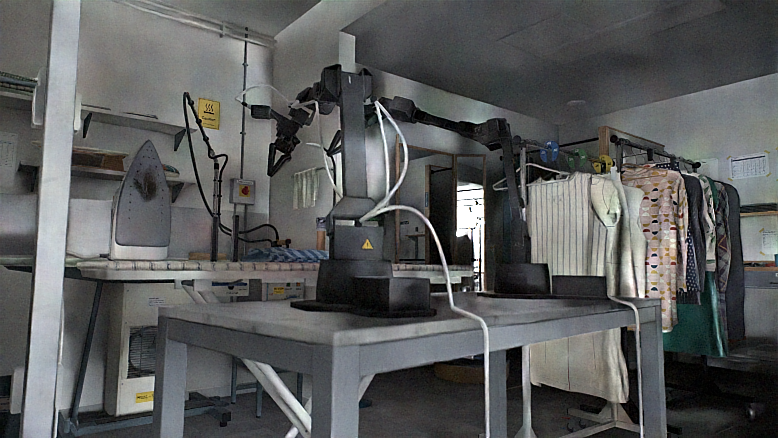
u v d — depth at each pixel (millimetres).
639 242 2366
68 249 2946
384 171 4434
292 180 3478
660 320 1250
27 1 2908
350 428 553
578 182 2273
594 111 5601
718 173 4787
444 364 3954
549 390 3697
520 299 1153
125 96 3188
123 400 2573
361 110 945
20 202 2822
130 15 3238
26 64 2885
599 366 2272
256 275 1139
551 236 2366
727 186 3104
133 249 1106
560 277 1188
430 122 1383
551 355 2441
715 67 4373
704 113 4913
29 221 2842
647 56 4152
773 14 3472
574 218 2279
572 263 2275
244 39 3647
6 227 2777
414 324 635
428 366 4539
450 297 732
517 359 4935
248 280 2961
